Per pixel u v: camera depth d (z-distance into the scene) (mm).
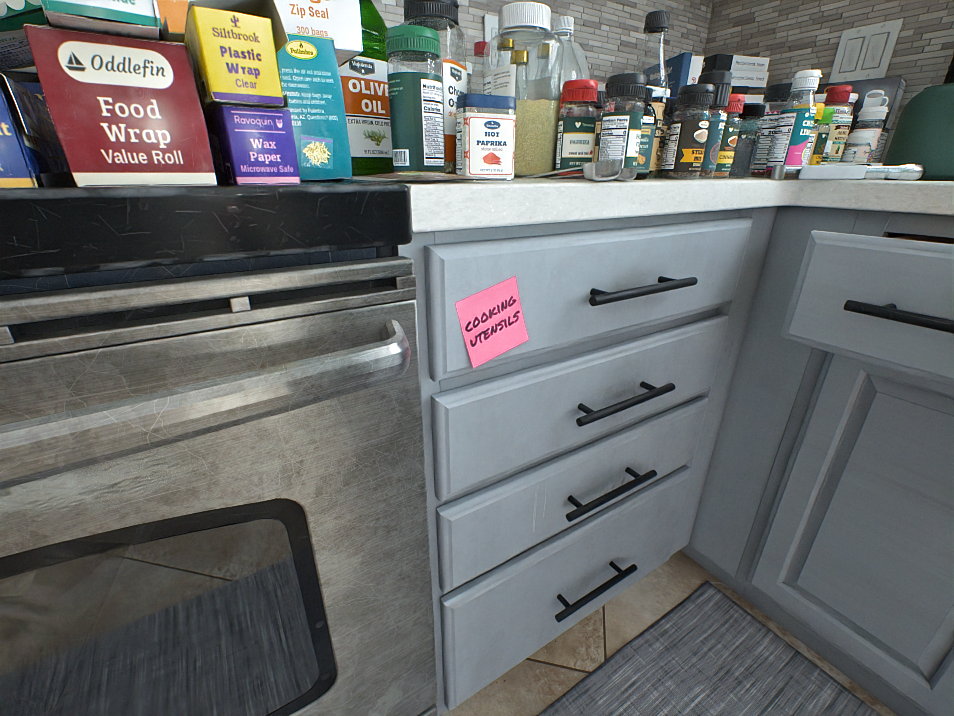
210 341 302
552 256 480
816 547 784
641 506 801
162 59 274
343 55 466
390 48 477
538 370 540
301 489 380
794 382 774
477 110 453
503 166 486
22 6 402
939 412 608
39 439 219
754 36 1227
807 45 1133
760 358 815
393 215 345
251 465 348
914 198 573
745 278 762
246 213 291
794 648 927
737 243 671
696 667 890
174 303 284
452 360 456
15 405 258
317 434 370
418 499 458
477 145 466
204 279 291
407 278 365
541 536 658
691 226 601
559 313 516
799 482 783
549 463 627
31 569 295
